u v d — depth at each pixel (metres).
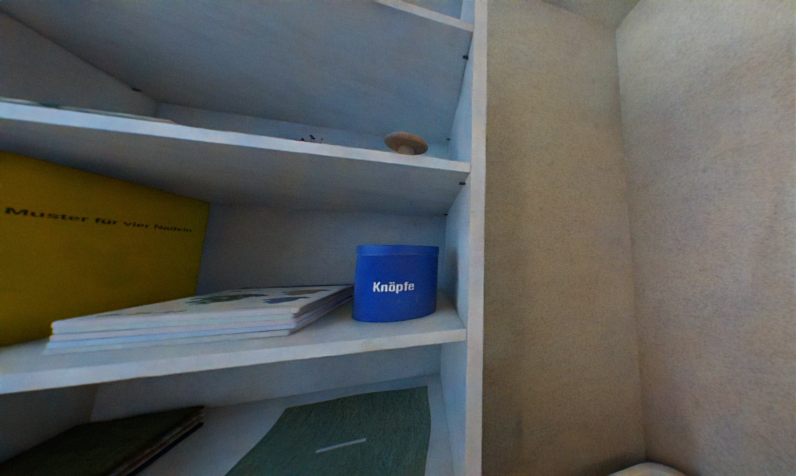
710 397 0.580
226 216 0.454
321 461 0.306
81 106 0.346
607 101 0.876
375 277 0.282
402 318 0.283
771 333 0.484
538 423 0.640
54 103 0.321
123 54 0.337
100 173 0.283
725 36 0.584
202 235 0.380
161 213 0.320
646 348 0.749
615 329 0.760
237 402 0.427
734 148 0.557
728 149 0.568
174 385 0.404
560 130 0.788
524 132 0.741
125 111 0.396
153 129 0.193
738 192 0.546
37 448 0.289
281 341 0.216
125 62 0.350
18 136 0.195
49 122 0.175
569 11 0.869
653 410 0.718
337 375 0.480
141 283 0.301
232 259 0.449
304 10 0.276
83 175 0.246
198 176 0.293
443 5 0.448
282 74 0.373
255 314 0.227
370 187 0.339
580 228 0.765
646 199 0.773
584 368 0.706
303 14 0.280
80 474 0.255
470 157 0.285
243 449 0.325
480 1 0.312
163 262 0.325
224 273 0.443
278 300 0.276
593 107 0.849
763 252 0.501
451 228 0.454
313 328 0.255
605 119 0.861
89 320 0.192
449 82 0.390
